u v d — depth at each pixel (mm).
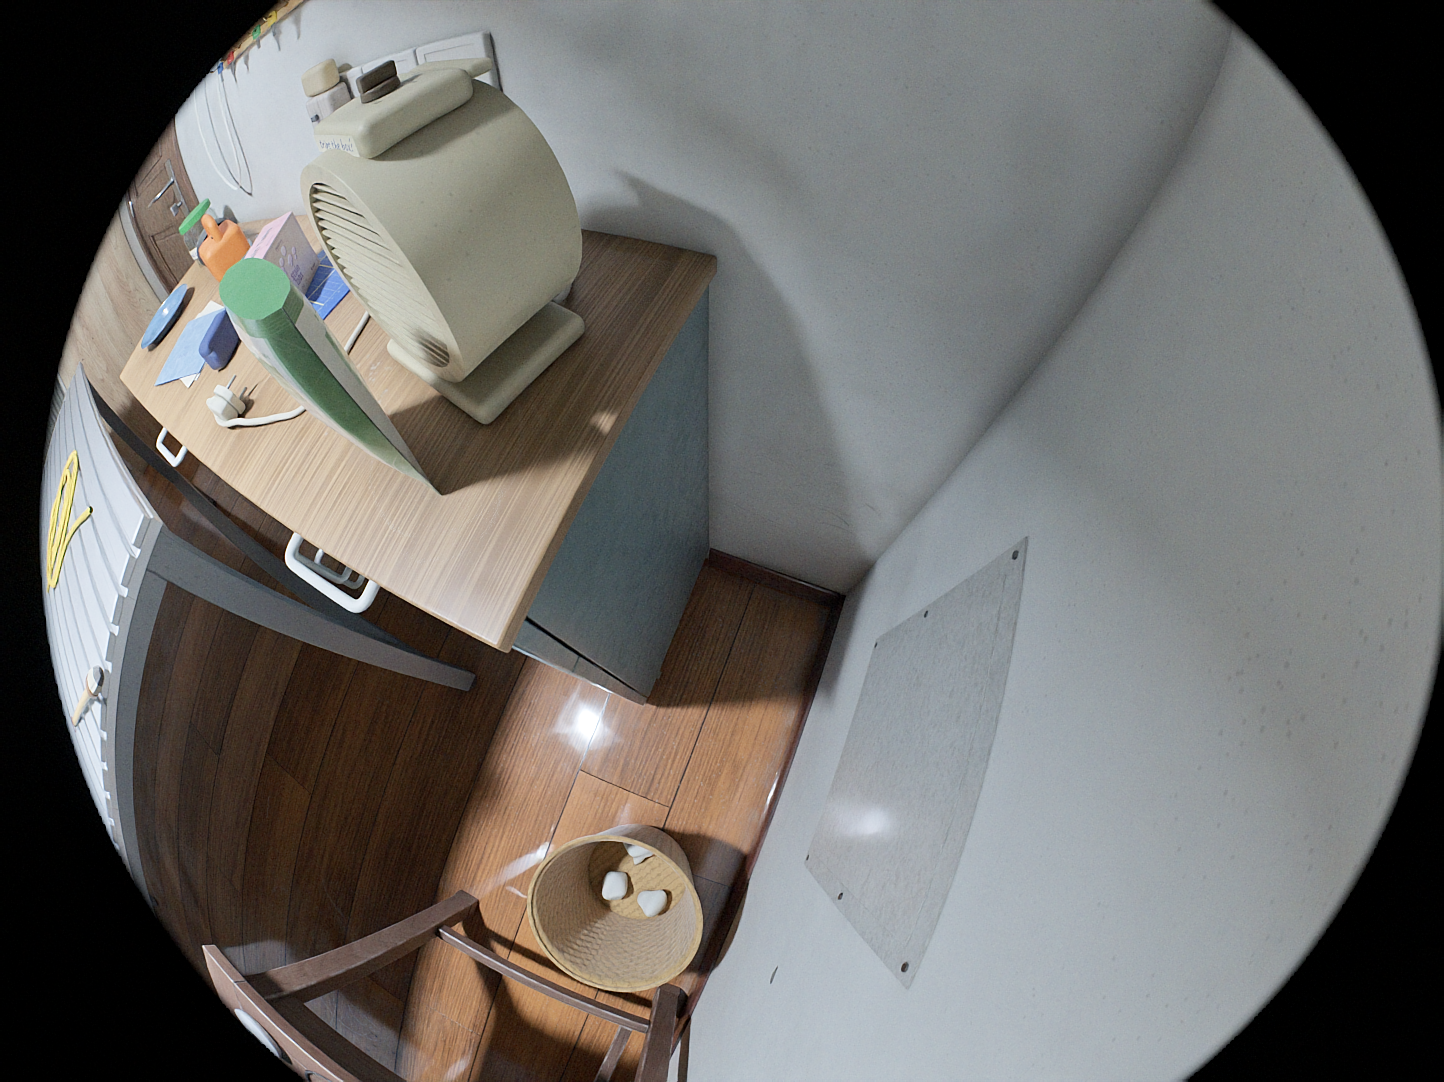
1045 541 297
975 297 359
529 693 1012
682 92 280
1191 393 177
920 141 264
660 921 815
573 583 389
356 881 789
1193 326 179
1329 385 87
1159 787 131
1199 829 102
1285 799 72
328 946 689
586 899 805
